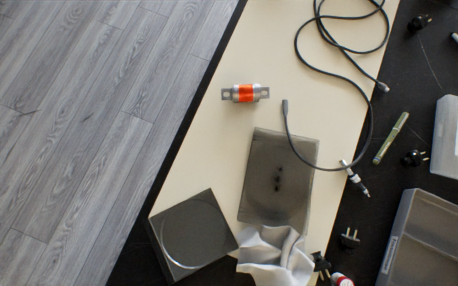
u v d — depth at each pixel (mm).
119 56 1397
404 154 547
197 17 1464
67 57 1387
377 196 525
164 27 1444
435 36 614
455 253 502
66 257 1166
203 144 536
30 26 1424
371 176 534
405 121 564
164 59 1399
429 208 520
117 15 1453
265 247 473
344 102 566
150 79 1371
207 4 1485
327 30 605
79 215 1207
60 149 1275
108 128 1305
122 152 1279
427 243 504
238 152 534
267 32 600
